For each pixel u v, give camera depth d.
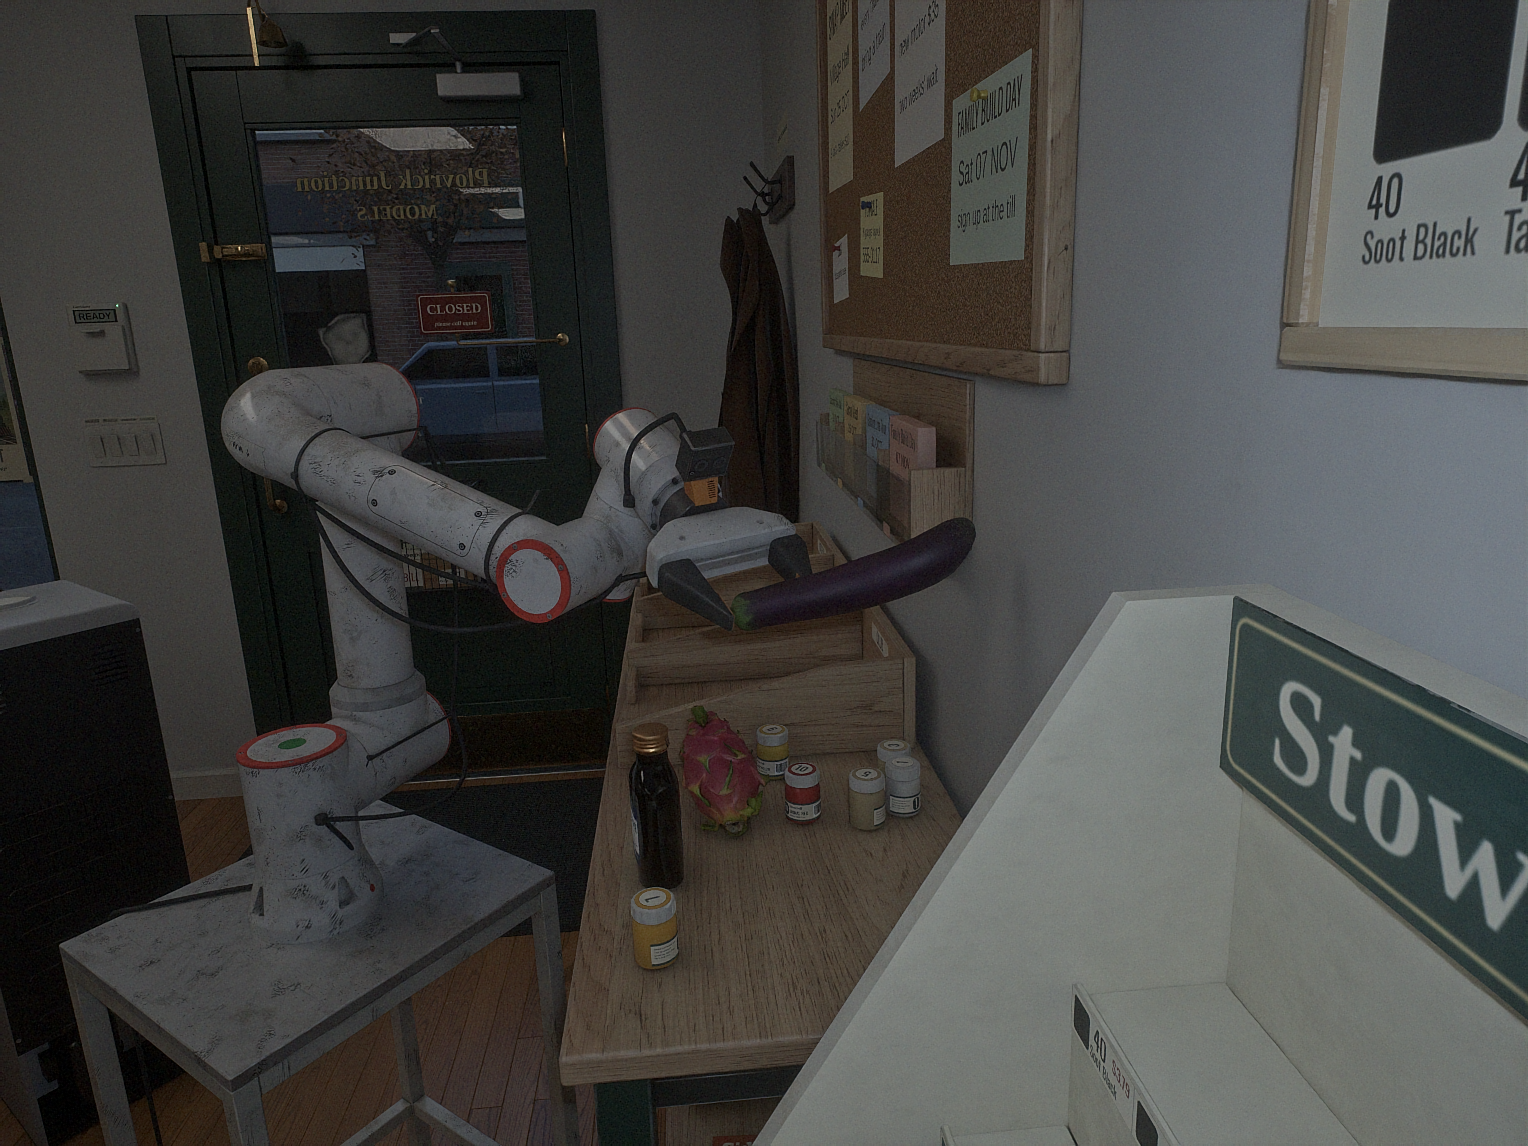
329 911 1.115
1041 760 0.424
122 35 2.533
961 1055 0.457
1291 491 0.432
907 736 1.106
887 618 1.226
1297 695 0.372
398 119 2.636
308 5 2.553
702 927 0.796
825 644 1.339
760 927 0.793
